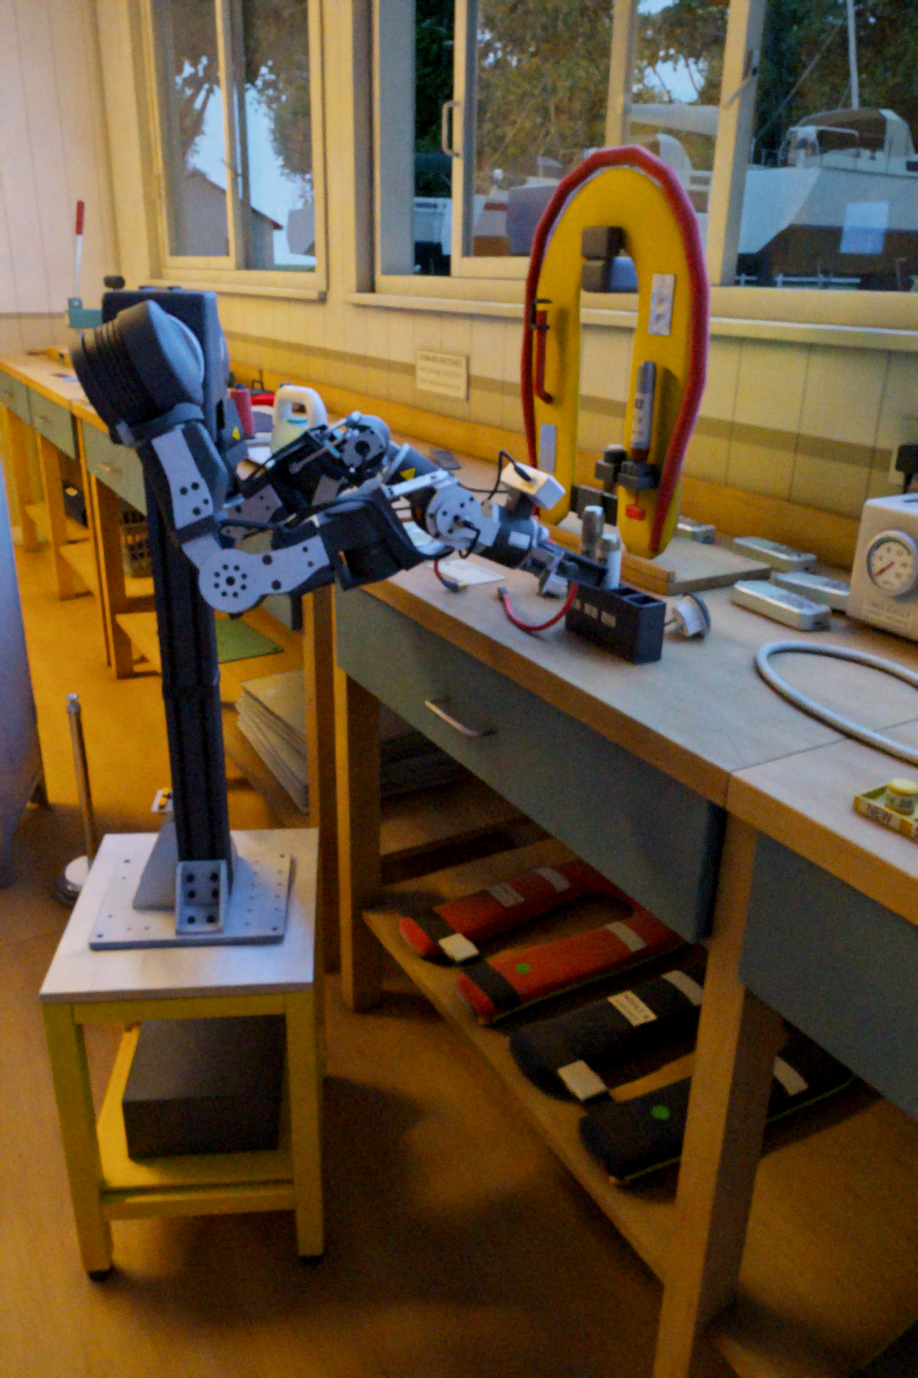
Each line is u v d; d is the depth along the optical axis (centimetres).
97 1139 132.7
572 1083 135.9
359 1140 161.2
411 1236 145.4
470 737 120.8
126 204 449.5
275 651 299.4
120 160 446.0
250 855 147.6
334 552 98.9
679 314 126.3
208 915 131.8
